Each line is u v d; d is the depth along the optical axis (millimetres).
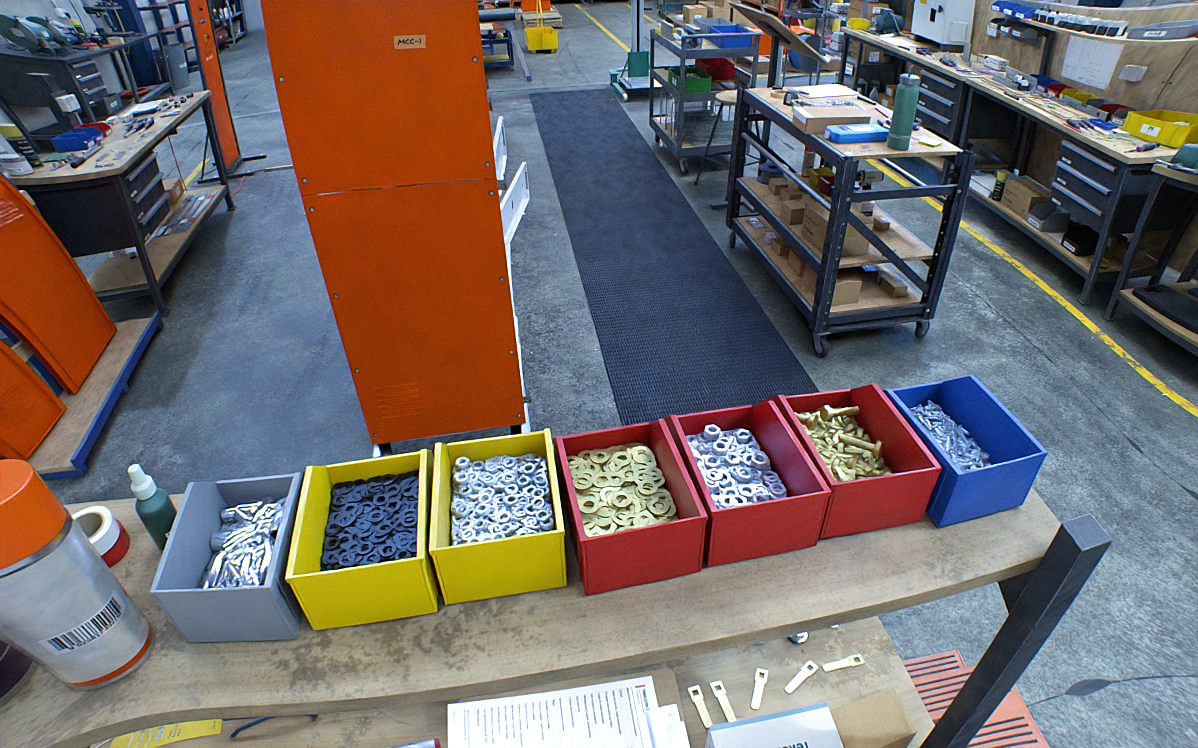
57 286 2949
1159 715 1718
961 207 2870
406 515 628
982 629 1967
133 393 3019
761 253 3659
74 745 473
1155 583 2042
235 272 4002
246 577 569
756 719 836
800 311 3526
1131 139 3296
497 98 7213
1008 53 4592
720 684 962
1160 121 3196
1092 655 1843
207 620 511
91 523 603
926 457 605
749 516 568
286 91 1850
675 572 584
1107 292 3680
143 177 3405
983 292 3669
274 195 5030
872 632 1025
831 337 3320
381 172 2039
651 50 5487
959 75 4297
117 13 8203
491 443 687
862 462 678
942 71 4472
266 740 877
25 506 407
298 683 507
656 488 651
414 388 2505
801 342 3287
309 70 1833
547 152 5676
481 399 2593
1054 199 3670
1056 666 1823
